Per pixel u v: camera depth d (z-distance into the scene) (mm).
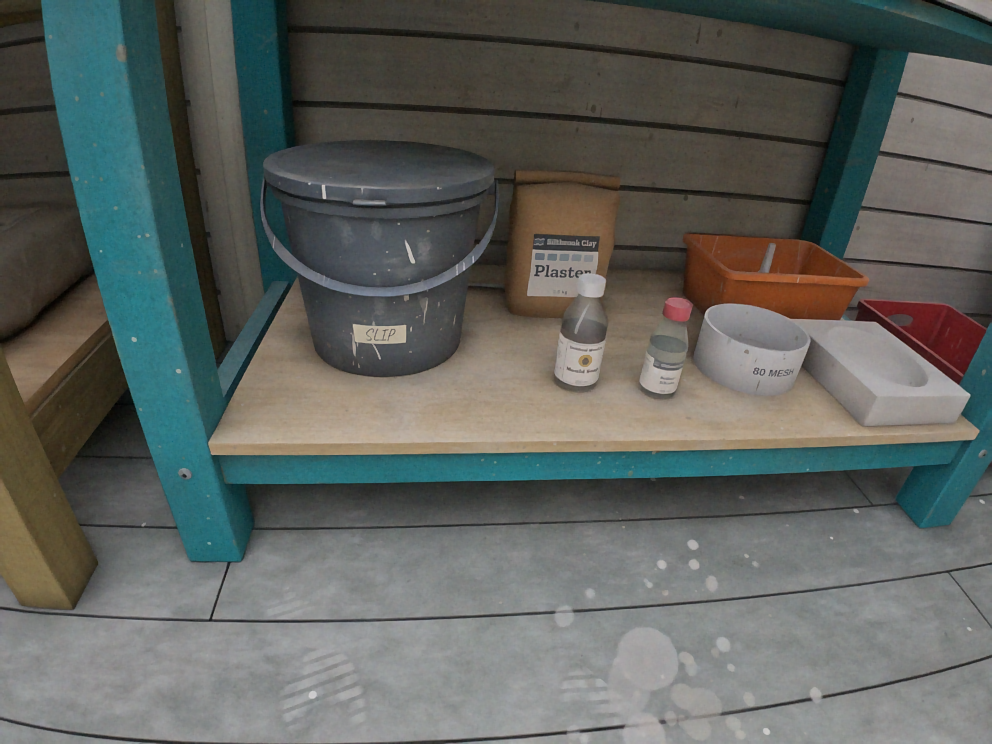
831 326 854
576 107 978
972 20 449
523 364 778
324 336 707
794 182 1092
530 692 579
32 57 814
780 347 834
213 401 604
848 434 690
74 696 511
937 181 1119
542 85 952
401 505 800
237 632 606
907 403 694
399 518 778
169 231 488
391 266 627
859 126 960
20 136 878
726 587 715
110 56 386
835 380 761
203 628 604
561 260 858
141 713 511
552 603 679
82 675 532
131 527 720
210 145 939
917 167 1098
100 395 699
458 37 901
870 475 932
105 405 711
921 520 819
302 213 607
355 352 698
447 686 578
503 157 1011
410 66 914
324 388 690
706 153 1045
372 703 554
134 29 397
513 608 669
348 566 702
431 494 823
